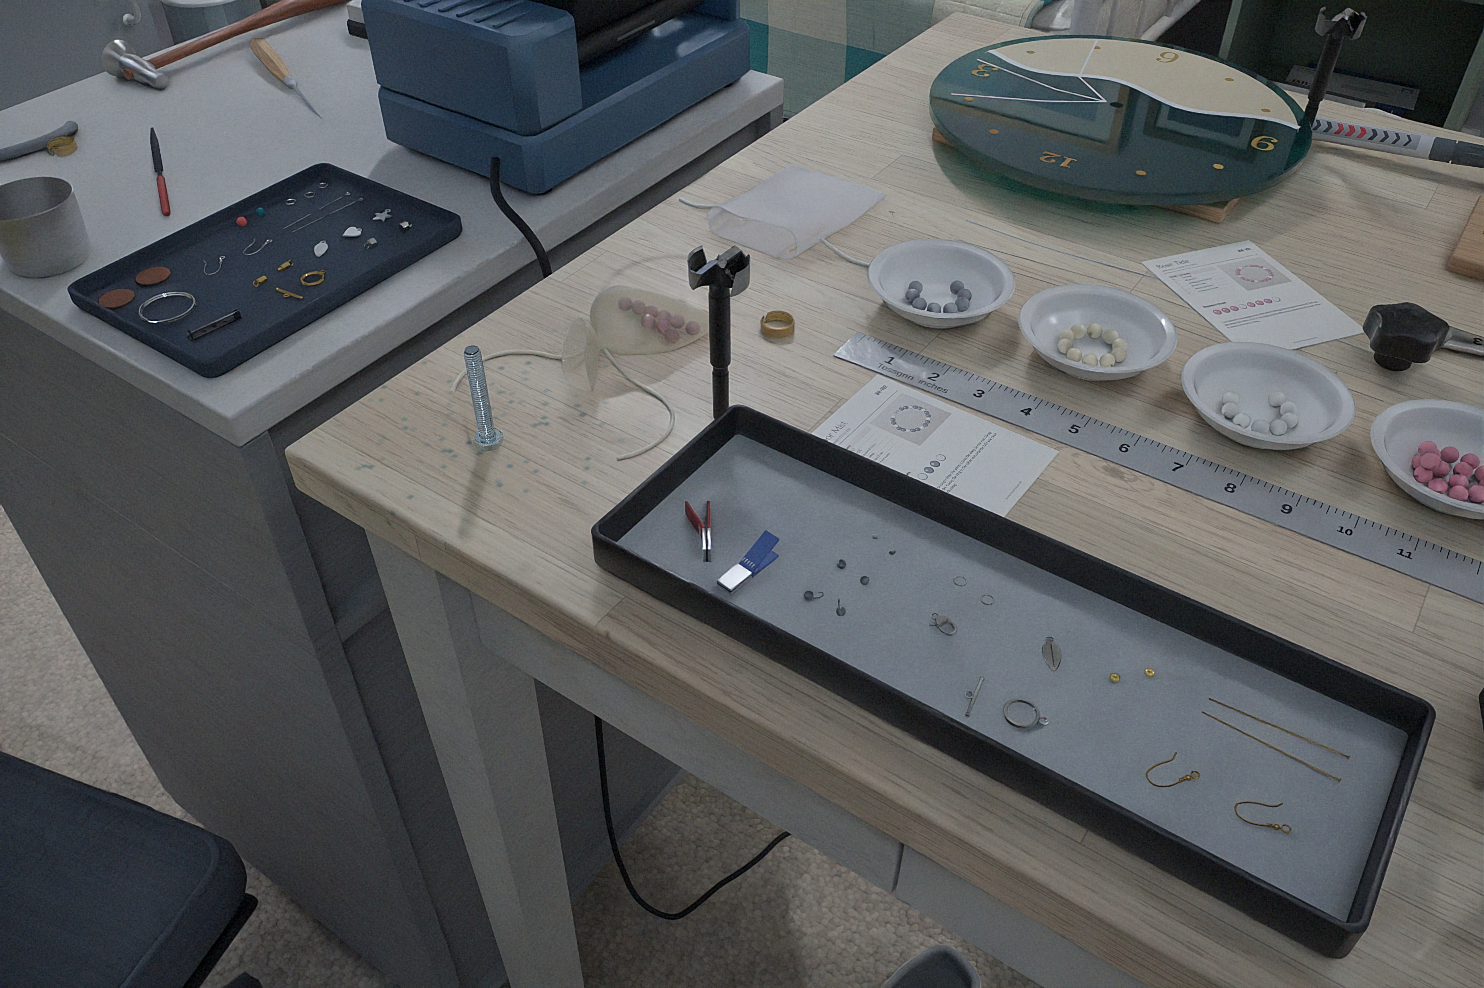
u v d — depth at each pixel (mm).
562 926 890
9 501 936
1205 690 445
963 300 638
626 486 544
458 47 698
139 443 679
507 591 508
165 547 760
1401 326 590
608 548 484
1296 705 440
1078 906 392
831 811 523
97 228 722
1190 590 494
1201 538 518
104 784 1311
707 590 462
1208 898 391
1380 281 674
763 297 662
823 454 534
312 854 998
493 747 701
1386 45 2336
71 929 701
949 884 499
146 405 638
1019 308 653
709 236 712
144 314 645
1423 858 401
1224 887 379
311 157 791
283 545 646
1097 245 703
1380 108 2261
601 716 605
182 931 718
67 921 705
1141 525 524
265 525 633
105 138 814
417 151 797
